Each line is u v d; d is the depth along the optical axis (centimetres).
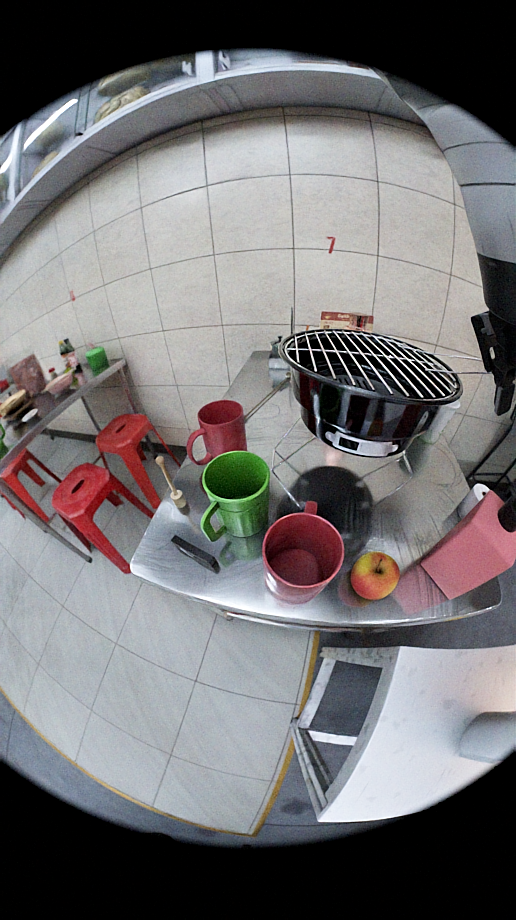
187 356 101.5
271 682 58.1
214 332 90.6
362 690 49.7
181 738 37.6
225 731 41.8
